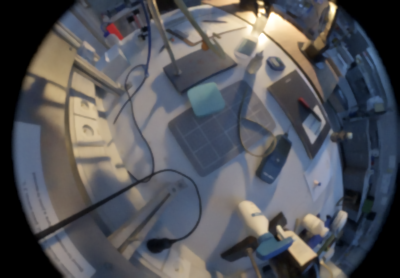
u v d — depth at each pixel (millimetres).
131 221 106
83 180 115
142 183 295
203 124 296
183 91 293
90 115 191
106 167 193
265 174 264
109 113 305
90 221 51
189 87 291
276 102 301
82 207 51
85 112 172
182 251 253
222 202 292
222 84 304
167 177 296
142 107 303
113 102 306
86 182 120
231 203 292
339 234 760
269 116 296
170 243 156
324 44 167
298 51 307
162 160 297
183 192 294
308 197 288
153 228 210
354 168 855
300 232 279
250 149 297
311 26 283
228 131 295
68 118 117
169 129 300
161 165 297
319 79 301
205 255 284
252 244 247
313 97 287
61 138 53
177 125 297
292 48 308
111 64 239
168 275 117
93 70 146
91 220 53
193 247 286
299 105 286
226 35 313
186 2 684
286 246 104
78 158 122
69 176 52
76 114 141
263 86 303
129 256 61
